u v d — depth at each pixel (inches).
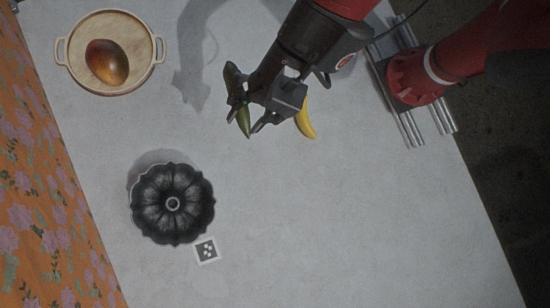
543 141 57.56
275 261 26.57
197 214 26.30
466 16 59.20
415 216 26.88
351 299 26.35
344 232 26.76
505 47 14.09
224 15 28.14
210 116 27.46
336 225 26.80
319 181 27.08
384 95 27.55
